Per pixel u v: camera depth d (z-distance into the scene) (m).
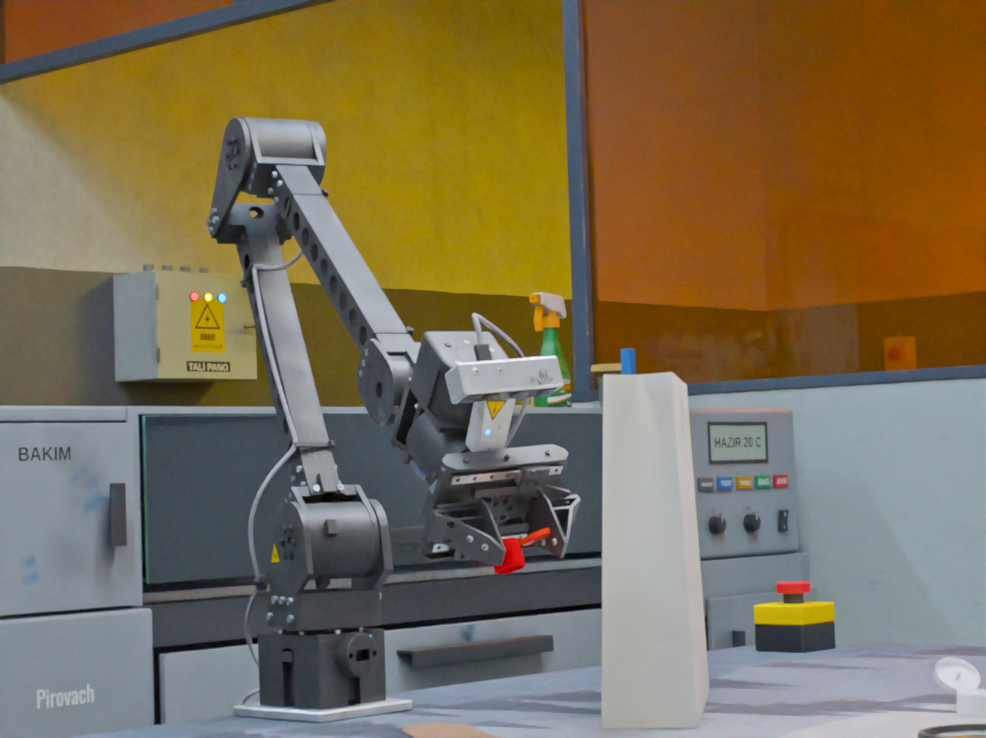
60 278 5.958
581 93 4.386
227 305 6.143
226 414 2.930
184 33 5.247
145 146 6.202
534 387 1.671
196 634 2.876
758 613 2.521
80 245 6.014
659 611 1.820
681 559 1.809
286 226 2.153
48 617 2.659
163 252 6.228
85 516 2.712
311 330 6.635
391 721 1.916
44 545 2.664
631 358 3.773
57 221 5.962
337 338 6.713
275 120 2.094
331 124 6.746
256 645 2.880
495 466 1.666
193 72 6.349
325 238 1.964
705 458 3.682
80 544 2.704
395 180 6.940
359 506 1.979
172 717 2.770
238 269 6.433
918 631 3.812
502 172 7.318
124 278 6.055
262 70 6.548
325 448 2.018
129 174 6.154
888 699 1.970
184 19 5.243
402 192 6.960
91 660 2.700
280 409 2.053
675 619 1.811
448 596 3.232
